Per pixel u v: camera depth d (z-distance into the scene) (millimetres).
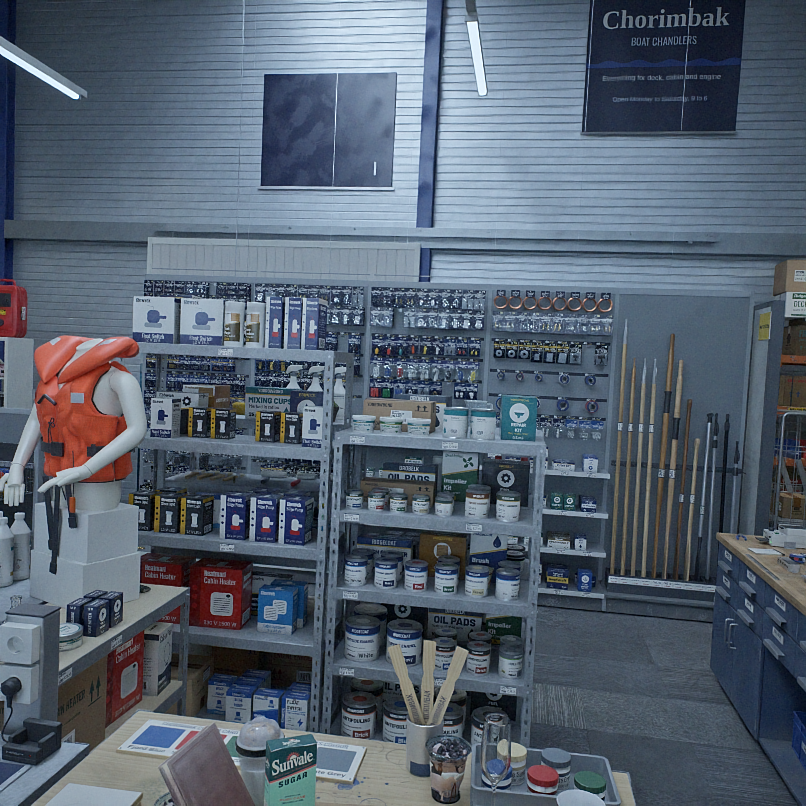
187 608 3013
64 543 2711
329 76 8258
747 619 3794
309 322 3336
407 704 1696
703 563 5970
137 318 3461
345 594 3292
